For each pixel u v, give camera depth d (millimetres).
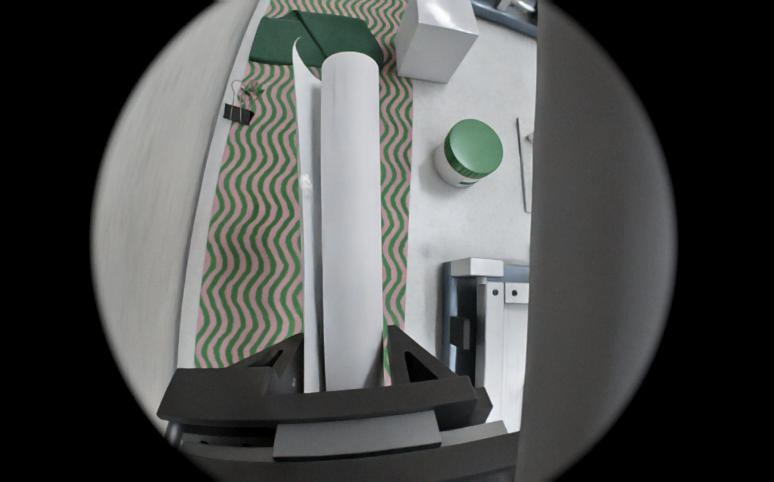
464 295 280
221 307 246
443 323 286
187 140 231
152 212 192
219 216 260
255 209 269
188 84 214
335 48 315
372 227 114
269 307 256
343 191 109
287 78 300
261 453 57
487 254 316
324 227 115
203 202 259
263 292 257
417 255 298
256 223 267
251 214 267
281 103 293
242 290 253
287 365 84
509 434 54
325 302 116
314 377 116
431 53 294
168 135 200
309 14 315
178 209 231
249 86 282
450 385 66
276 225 271
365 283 111
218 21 233
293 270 267
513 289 256
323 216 116
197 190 264
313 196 127
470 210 322
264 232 267
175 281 235
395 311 281
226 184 266
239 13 276
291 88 299
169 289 225
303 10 322
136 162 164
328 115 112
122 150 146
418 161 318
